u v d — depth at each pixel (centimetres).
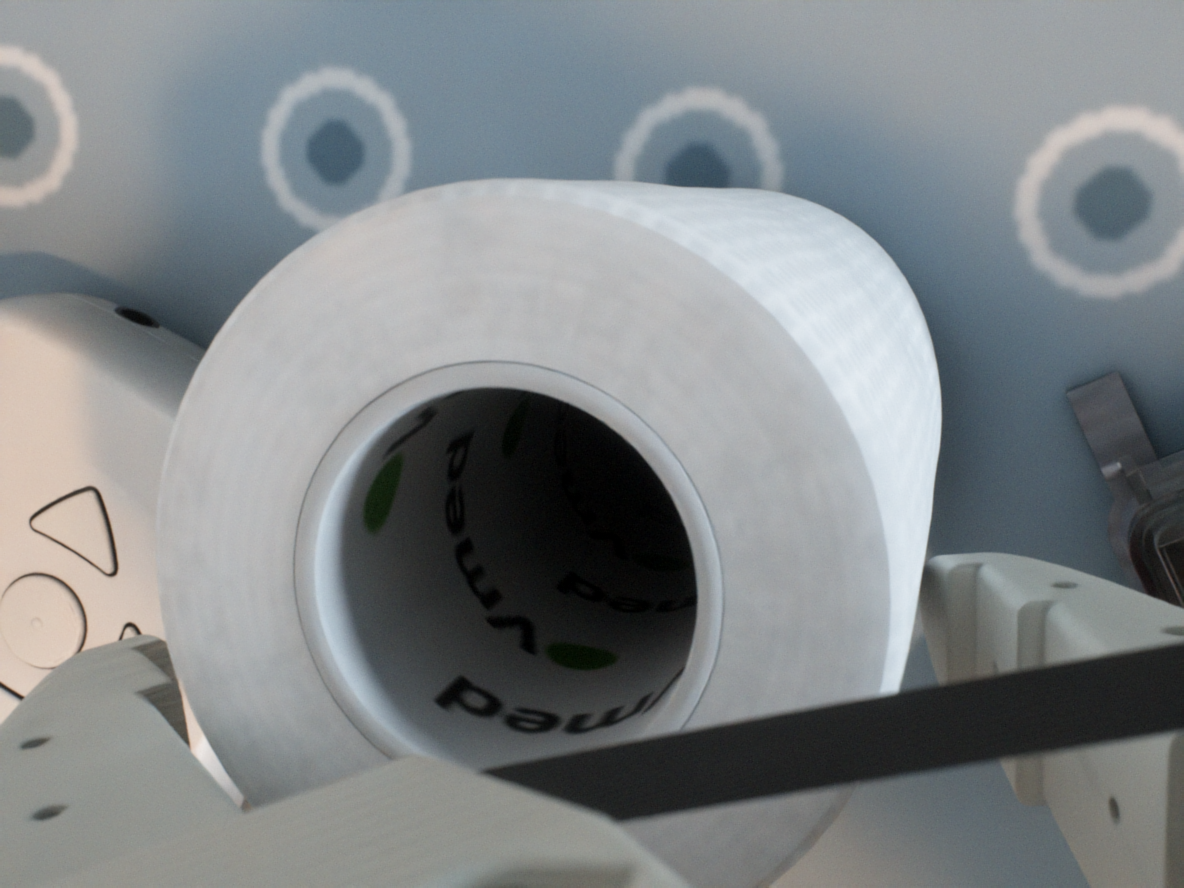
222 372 8.2
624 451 15.2
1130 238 13.9
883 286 12.1
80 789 7.6
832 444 7.4
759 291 7.4
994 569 10.0
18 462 15.0
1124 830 8.0
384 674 8.7
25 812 7.5
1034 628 9.2
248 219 16.1
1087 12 13.6
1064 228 14.0
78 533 15.0
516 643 10.2
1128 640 8.4
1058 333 14.2
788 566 7.5
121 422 14.6
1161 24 13.5
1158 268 13.8
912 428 9.1
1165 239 13.8
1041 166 13.9
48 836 7.2
